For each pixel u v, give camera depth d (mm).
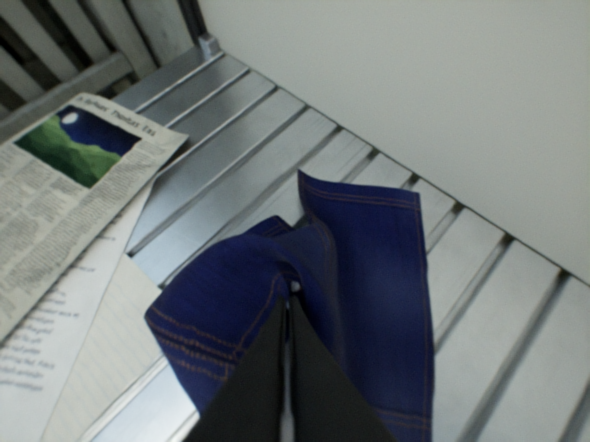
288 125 382
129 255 310
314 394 88
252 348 112
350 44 270
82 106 401
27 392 251
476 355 248
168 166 348
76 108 401
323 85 334
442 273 279
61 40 1351
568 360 243
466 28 196
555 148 209
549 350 247
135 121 380
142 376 255
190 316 156
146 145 362
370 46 257
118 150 360
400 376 240
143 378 259
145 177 332
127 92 405
